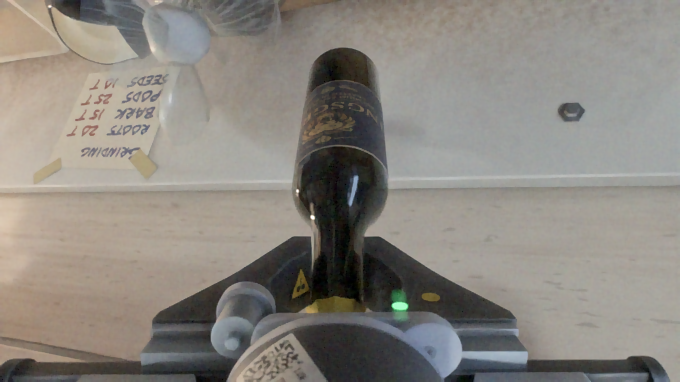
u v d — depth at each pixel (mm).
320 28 419
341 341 86
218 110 425
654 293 262
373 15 402
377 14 400
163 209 428
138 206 442
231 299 116
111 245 434
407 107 350
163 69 480
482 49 346
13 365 112
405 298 139
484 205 318
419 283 150
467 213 320
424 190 339
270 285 152
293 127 384
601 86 301
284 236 368
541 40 331
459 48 354
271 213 382
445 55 356
